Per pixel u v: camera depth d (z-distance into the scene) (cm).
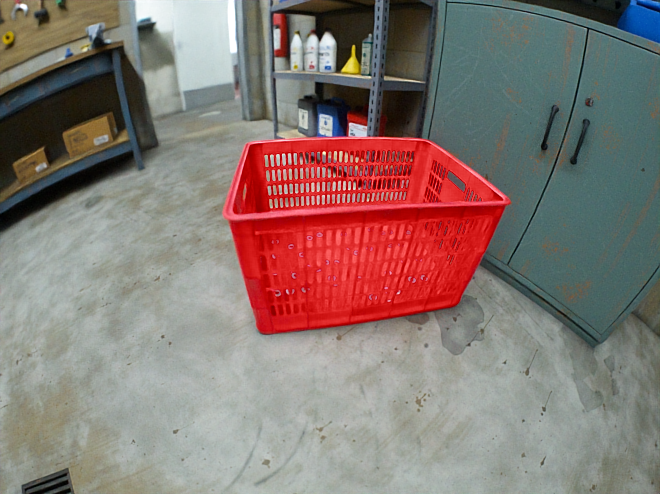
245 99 233.9
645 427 26.6
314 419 48.4
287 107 213.1
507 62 49.6
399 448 42.9
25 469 22.8
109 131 134.9
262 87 232.1
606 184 40.4
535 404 45.1
